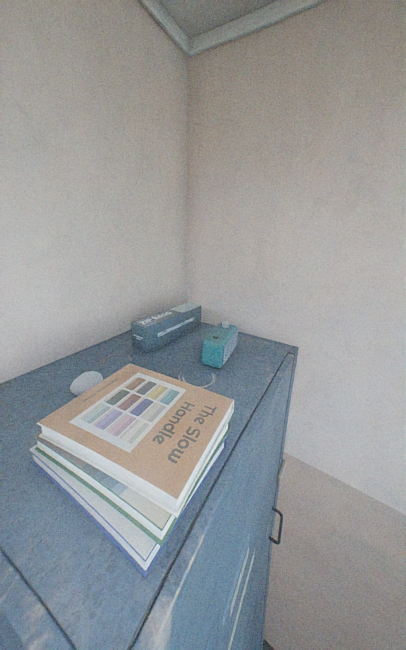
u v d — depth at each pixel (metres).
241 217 0.954
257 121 0.858
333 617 1.187
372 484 0.956
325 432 0.993
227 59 0.866
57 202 0.626
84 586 0.284
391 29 0.682
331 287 0.857
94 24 0.652
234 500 0.433
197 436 0.367
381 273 0.785
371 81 0.712
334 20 0.726
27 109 0.559
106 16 0.674
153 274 0.957
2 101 0.527
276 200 0.879
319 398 0.971
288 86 0.798
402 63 0.683
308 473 1.075
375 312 0.815
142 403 0.428
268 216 0.904
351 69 0.726
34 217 0.591
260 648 1.186
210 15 0.813
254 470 0.543
